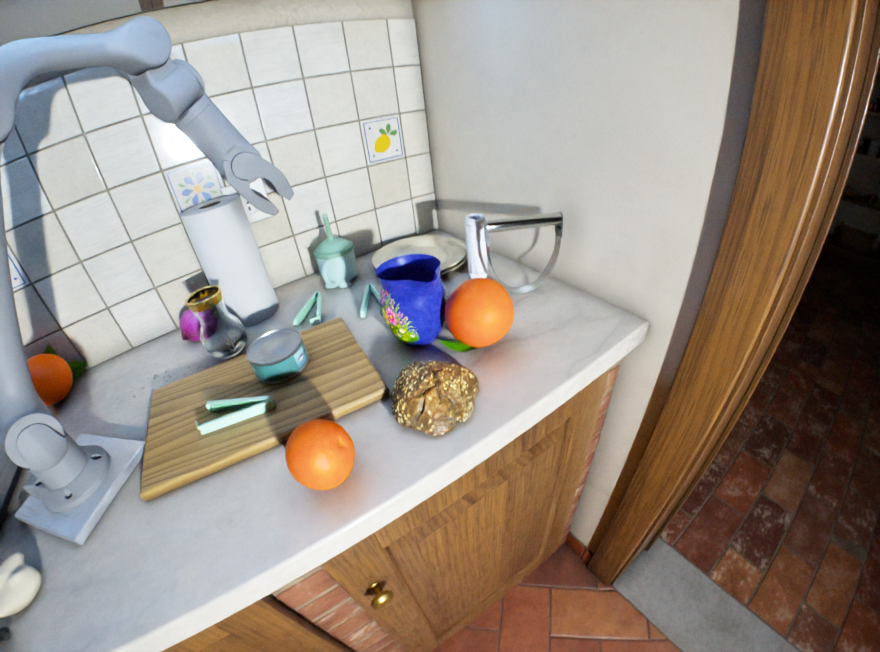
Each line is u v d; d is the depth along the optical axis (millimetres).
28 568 275
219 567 309
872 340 1624
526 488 609
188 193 607
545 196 636
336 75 658
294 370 508
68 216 499
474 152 737
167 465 396
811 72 245
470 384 464
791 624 758
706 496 1150
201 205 593
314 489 379
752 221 360
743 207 363
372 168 799
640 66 397
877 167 2109
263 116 622
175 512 360
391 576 479
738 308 415
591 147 515
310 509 360
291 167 699
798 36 239
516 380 486
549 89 524
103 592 280
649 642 828
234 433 433
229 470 406
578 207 587
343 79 670
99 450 406
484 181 753
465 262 793
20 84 245
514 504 613
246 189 537
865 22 198
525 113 585
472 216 643
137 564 308
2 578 251
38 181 447
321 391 483
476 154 735
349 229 837
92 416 502
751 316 404
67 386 533
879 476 1020
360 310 646
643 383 621
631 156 469
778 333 523
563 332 559
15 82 238
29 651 220
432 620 712
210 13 492
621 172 494
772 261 358
